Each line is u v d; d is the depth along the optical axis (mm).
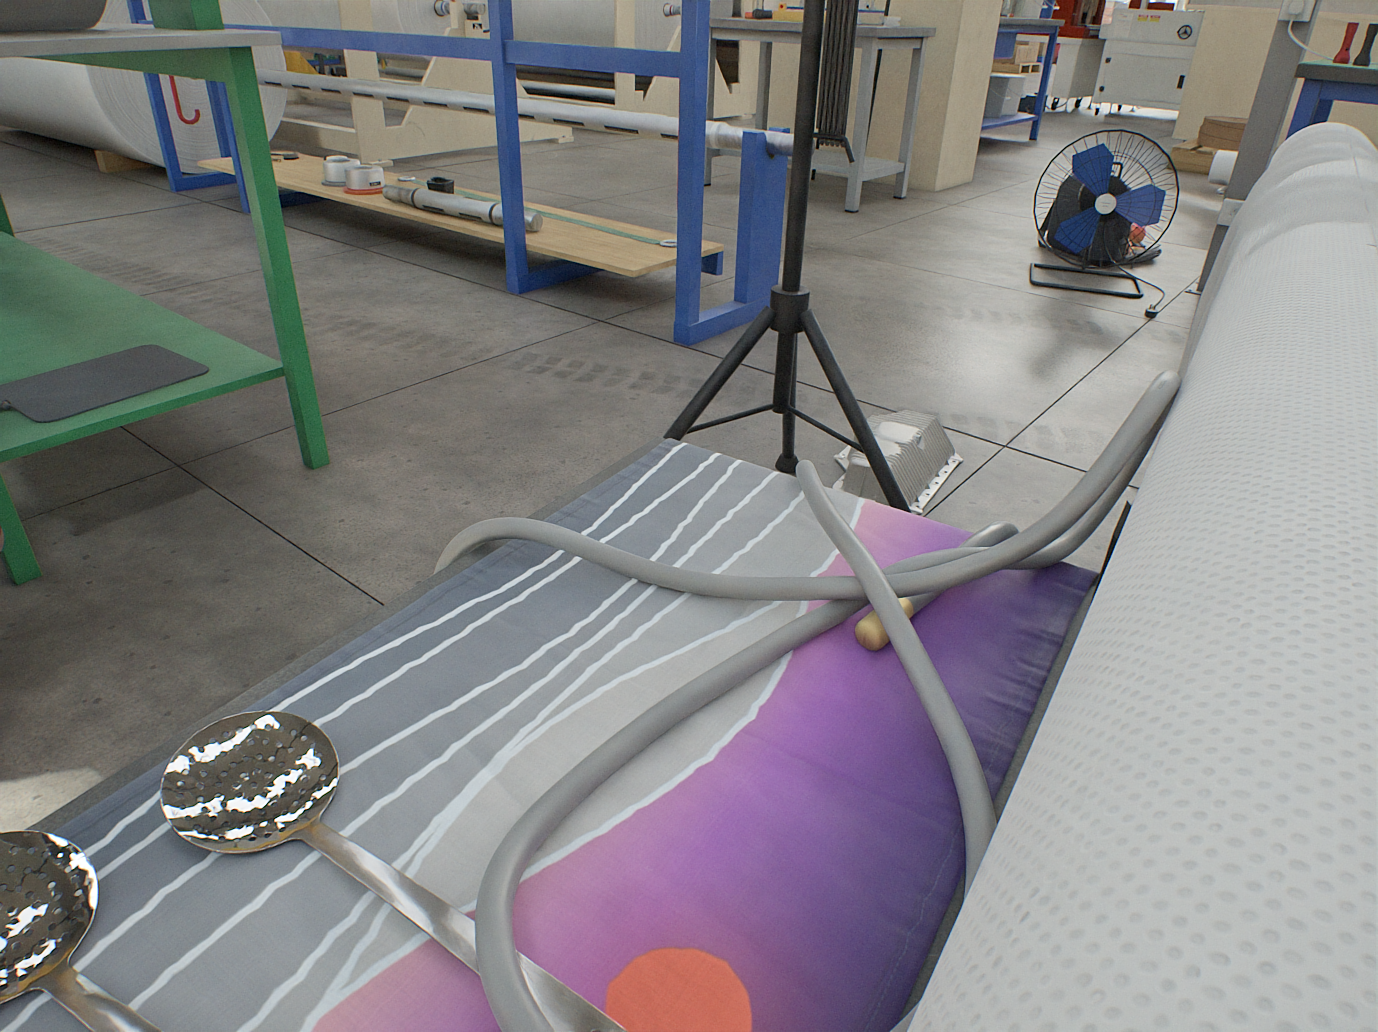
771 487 580
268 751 359
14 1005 271
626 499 563
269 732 364
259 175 1544
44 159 5036
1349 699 171
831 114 1176
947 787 364
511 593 473
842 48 1132
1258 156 2935
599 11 6449
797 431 2067
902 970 294
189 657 1317
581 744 379
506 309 2787
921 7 4420
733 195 4484
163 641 1347
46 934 291
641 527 534
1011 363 2504
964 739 367
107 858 321
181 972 284
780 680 419
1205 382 401
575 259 2766
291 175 3832
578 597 471
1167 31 8084
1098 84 8591
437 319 2687
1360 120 5754
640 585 482
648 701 402
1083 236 3201
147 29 1505
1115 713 200
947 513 1758
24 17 1384
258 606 1431
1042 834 179
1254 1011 119
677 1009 280
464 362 2385
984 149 6270
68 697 1233
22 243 2536
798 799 357
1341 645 187
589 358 2436
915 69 4228
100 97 4155
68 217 3769
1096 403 2272
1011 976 147
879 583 426
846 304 2936
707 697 395
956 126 4690
